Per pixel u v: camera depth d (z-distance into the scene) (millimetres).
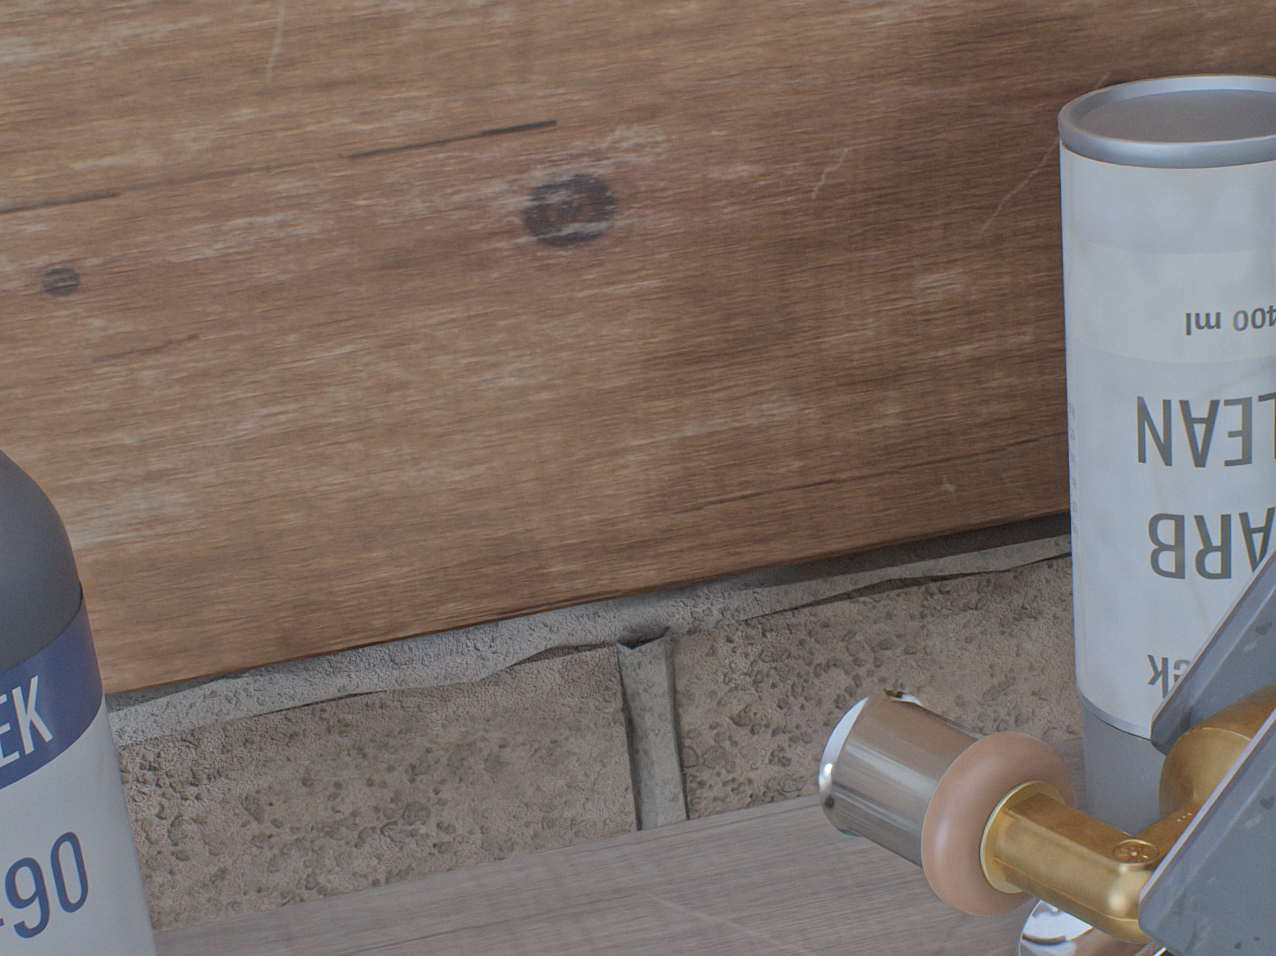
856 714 377
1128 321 560
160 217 604
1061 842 345
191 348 618
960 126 648
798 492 675
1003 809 353
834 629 758
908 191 651
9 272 600
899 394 672
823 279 654
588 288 639
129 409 620
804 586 745
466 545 656
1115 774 614
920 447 679
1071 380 588
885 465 679
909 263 659
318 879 745
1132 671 595
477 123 616
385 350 631
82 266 604
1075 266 571
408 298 628
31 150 591
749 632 751
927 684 773
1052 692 785
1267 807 315
